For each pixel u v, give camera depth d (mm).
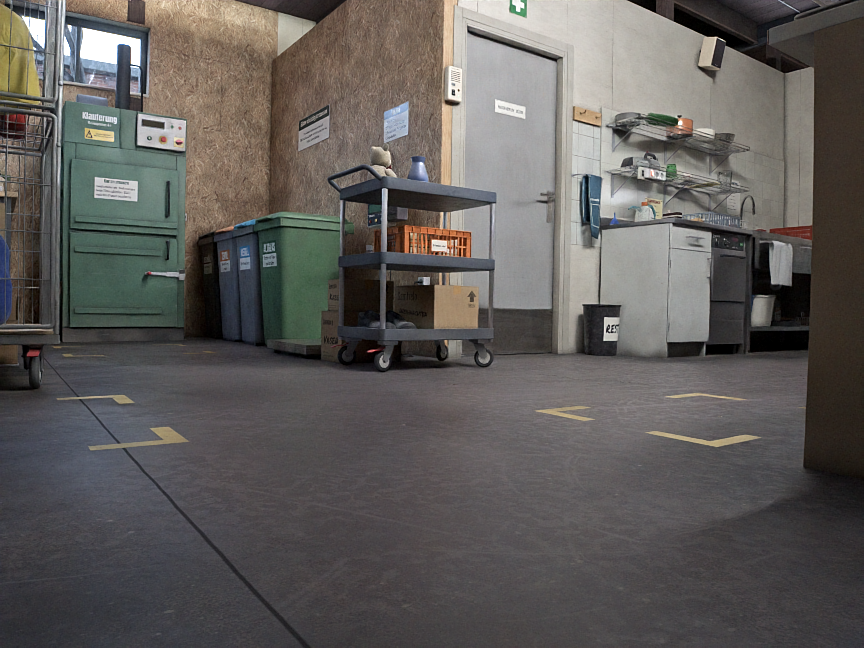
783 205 6086
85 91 5202
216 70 5801
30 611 618
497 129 4154
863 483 1150
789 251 4797
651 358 4166
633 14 4785
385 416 1812
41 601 641
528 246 4341
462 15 3883
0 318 2235
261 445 1407
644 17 4858
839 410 1218
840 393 1217
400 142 4216
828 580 727
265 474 1168
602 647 583
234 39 5880
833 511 986
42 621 600
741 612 650
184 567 743
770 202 5946
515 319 4297
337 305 3491
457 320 3268
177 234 5046
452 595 689
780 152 6062
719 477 1194
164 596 666
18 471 1132
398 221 4072
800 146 5973
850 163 1198
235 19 5876
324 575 734
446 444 1458
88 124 4675
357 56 4697
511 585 716
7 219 3392
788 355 4669
